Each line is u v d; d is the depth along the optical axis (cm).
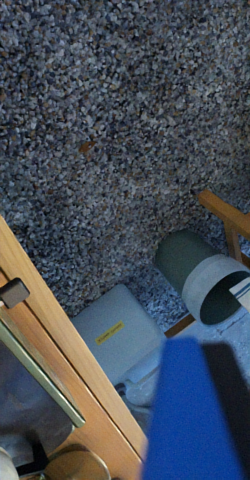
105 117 130.1
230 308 164.9
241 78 149.6
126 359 148.4
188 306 154.6
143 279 175.2
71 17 111.4
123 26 119.2
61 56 115.2
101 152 135.7
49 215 139.4
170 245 165.9
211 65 139.9
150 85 133.0
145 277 175.2
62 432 53.7
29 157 124.7
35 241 140.7
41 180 130.7
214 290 170.8
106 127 132.0
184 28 128.4
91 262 157.0
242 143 164.0
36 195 134.1
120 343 151.6
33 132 121.7
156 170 150.8
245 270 151.5
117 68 125.0
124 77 126.8
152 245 167.7
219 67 142.0
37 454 51.2
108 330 156.4
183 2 124.3
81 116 128.3
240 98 153.6
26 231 136.9
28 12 105.6
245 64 146.3
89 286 162.1
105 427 71.8
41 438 52.2
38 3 105.9
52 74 115.8
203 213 174.2
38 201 133.6
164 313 194.9
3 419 47.1
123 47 122.1
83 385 63.2
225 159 166.7
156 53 130.0
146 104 134.9
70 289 158.8
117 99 130.1
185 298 156.7
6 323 42.5
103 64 122.3
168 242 167.2
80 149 131.5
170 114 141.7
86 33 115.4
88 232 151.5
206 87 143.7
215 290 170.7
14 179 126.3
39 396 48.2
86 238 150.3
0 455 42.0
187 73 138.9
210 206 161.4
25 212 133.4
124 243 160.8
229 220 154.3
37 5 105.9
